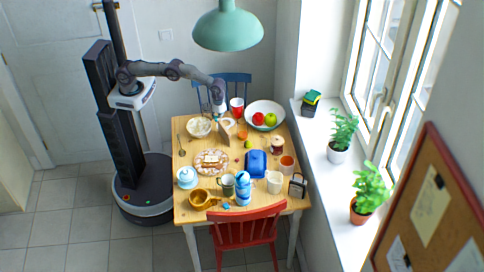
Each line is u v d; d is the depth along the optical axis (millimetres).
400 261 1105
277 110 2481
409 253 1048
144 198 2703
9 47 2420
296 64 2187
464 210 781
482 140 723
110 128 2365
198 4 2431
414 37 1394
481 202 742
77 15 2357
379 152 1831
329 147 1959
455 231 820
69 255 2668
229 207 2034
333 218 1803
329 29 2038
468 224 770
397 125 1676
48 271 2581
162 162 2918
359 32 1953
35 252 2678
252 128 2429
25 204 2942
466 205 773
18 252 2675
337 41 2096
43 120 2873
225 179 2086
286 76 2487
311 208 2210
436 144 854
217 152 2282
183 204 2063
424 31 1357
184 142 2359
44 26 2367
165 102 2927
